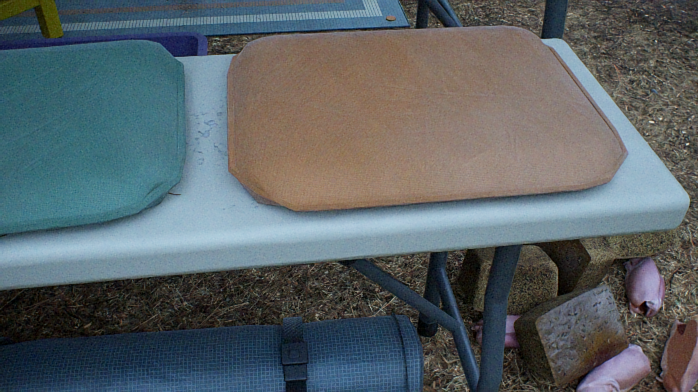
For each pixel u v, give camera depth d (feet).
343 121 1.661
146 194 1.490
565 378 2.725
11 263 1.436
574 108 1.735
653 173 1.684
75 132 1.603
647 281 3.159
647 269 3.222
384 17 5.421
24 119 1.653
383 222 1.533
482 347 2.130
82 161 1.516
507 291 2.006
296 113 1.679
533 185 1.553
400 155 1.562
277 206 1.557
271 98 1.731
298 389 2.330
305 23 5.312
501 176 1.555
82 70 1.820
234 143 1.653
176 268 1.512
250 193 1.552
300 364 2.339
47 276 1.471
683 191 1.639
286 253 1.531
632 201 1.609
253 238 1.496
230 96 1.811
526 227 1.590
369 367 2.400
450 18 3.476
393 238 1.549
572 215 1.592
